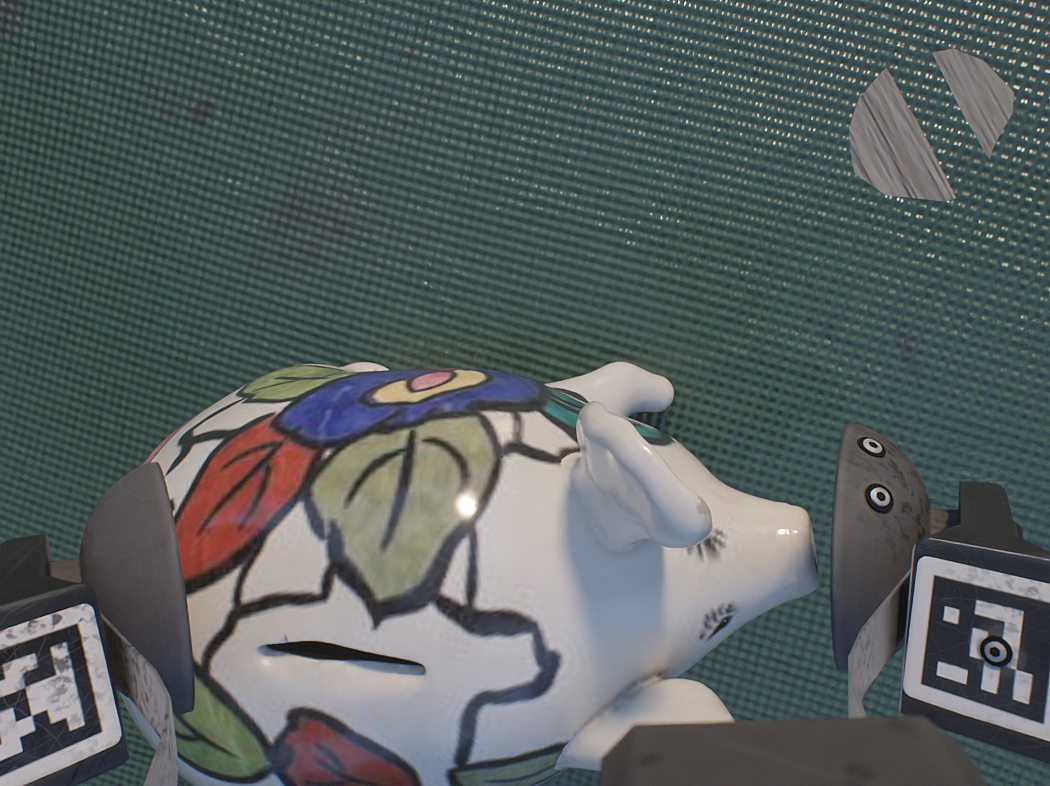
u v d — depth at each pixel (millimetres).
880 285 226
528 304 244
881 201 224
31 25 260
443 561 149
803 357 232
